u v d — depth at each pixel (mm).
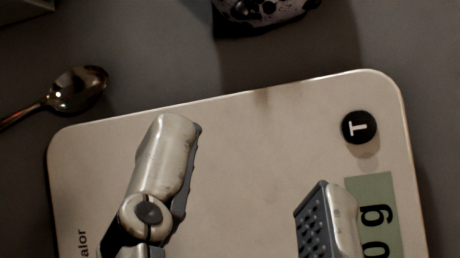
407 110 306
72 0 377
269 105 313
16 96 391
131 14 362
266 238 312
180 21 351
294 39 327
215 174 323
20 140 389
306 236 156
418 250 286
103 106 368
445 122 299
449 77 299
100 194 347
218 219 322
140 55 359
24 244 387
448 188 298
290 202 308
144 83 358
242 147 318
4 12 367
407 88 306
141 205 120
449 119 299
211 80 343
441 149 300
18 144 390
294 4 304
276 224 311
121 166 342
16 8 363
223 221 321
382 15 311
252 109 316
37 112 385
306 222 161
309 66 324
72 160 354
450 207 298
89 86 369
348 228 150
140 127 339
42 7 369
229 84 340
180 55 350
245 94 317
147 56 358
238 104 319
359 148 296
